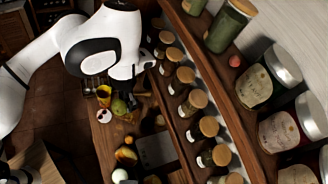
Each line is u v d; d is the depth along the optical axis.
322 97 0.204
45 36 0.263
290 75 0.184
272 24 0.280
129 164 0.652
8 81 0.203
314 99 0.179
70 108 1.567
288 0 0.227
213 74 0.283
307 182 0.152
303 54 0.230
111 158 0.690
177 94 0.566
